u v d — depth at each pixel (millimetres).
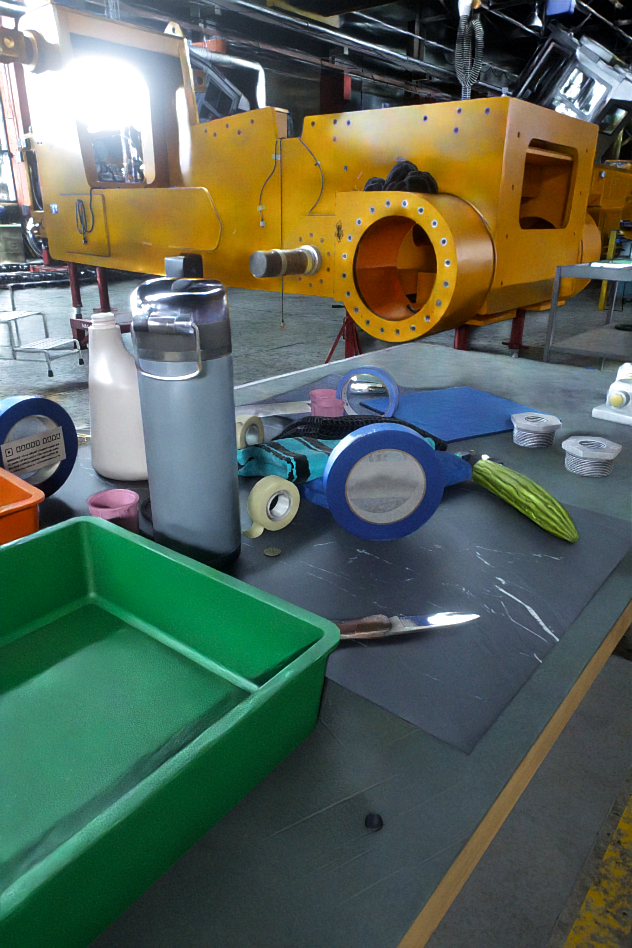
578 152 3569
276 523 677
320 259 3631
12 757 390
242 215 3996
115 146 11355
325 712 435
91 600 546
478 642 507
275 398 1163
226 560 591
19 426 726
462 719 429
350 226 3100
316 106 23483
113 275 11381
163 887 321
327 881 325
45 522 692
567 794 1174
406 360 1485
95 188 4877
